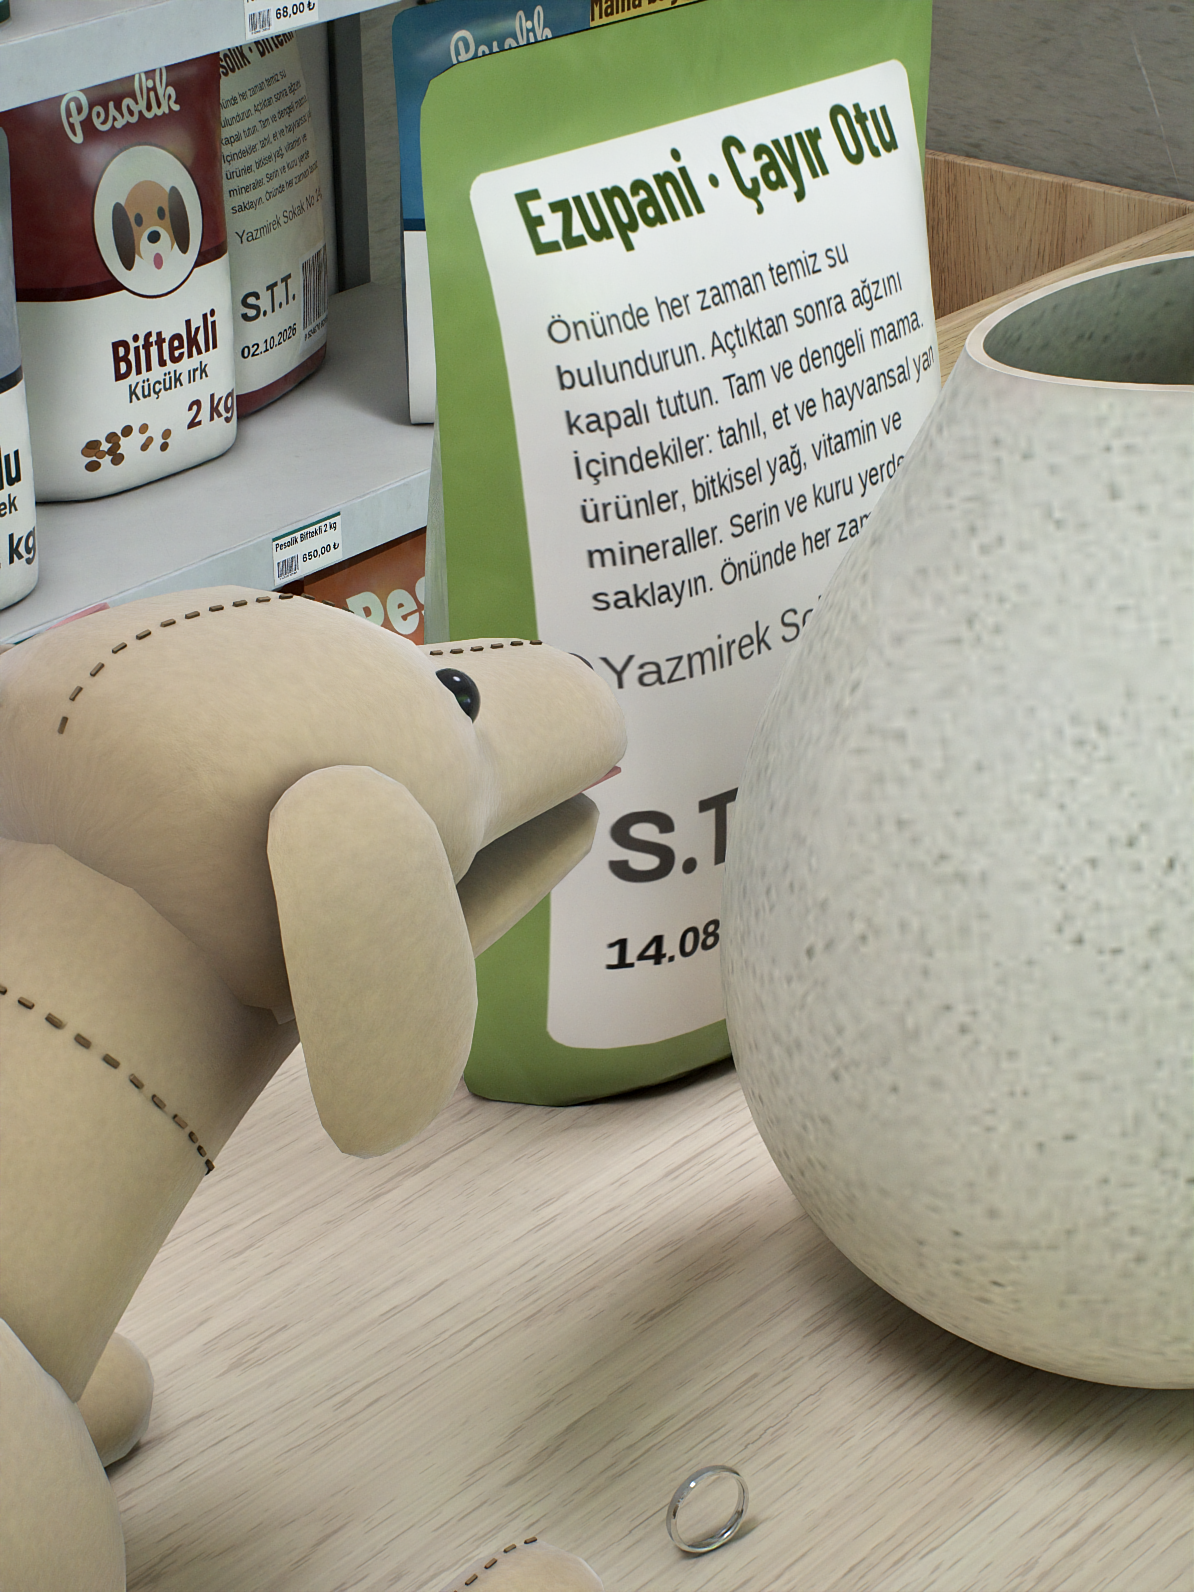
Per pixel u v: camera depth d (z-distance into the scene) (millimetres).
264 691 790
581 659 911
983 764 874
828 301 1082
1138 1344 921
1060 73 3358
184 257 2651
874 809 889
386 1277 1034
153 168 2625
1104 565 871
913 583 891
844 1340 1003
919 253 1114
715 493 1055
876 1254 937
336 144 3052
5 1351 753
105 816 786
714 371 1052
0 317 2420
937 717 881
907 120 1119
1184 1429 964
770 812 922
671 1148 1093
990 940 874
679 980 1099
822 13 1091
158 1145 785
